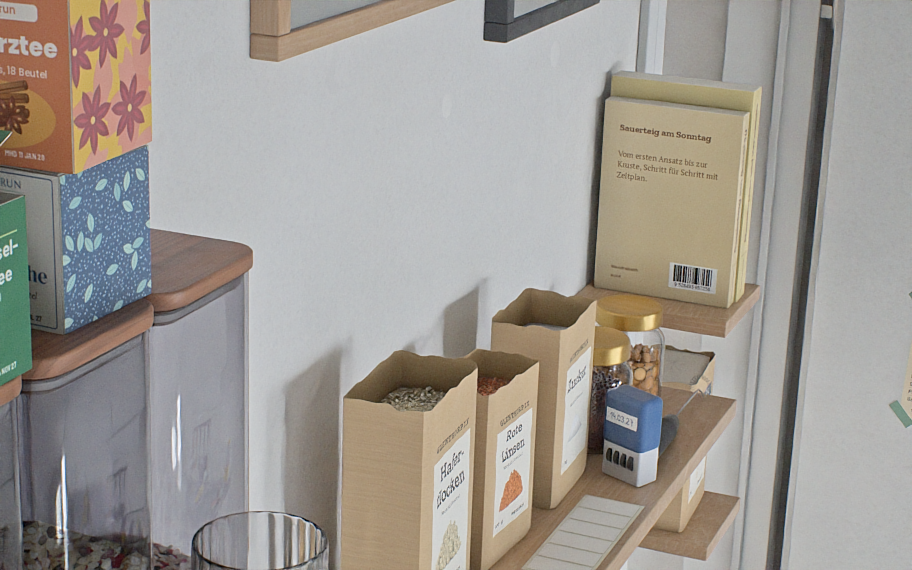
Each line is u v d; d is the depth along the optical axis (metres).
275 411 1.229
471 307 1.549
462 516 1.297
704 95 1.762
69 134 0.748
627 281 1.821
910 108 2.640
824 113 2.838
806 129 2.742
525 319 1.549
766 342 2.860
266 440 1.223
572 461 1.523
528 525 1.445
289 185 1.198
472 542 1.377
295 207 1.211
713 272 1.783
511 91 1.560
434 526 1.237
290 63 1.173
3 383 0.724
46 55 0.742
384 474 1.219
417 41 1.357
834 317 2.772
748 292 1.840
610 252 1.820
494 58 1.510
